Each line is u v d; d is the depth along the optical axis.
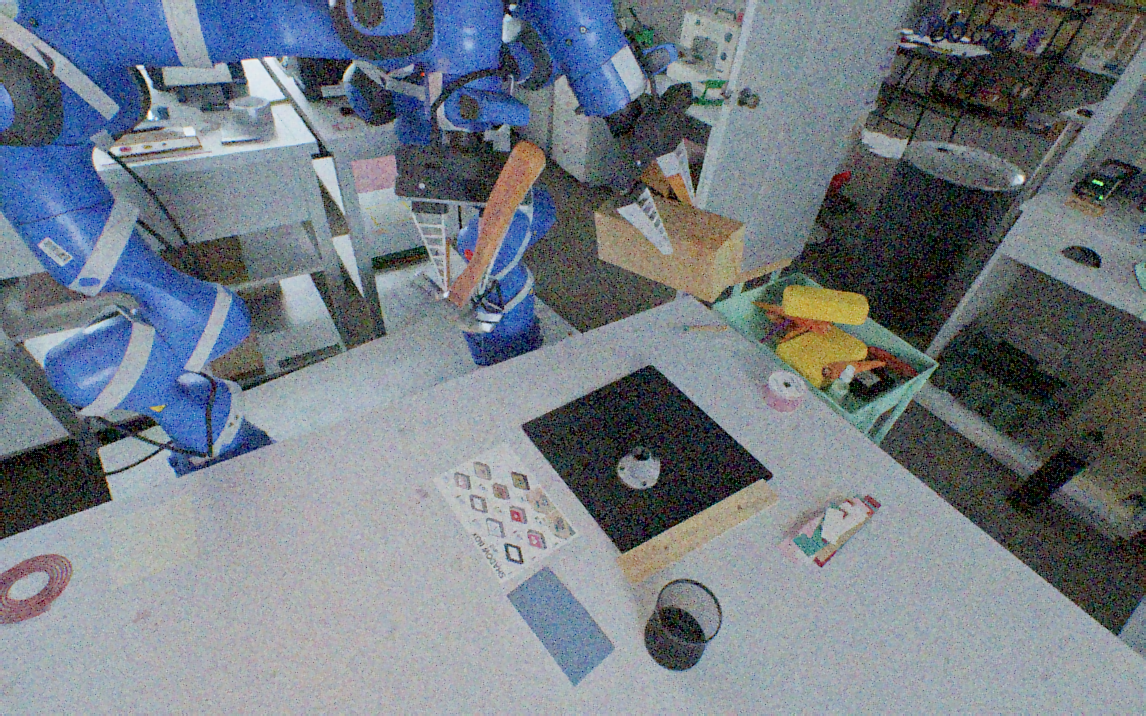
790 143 2.340
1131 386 1.936
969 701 0.711
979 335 2.239
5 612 0.699
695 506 0.890
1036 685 0.732
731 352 1.183
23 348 1.516
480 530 0.834
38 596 0.715
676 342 1.193
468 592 0.764
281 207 1.634
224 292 0.821
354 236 1.806
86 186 0.676
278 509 0.833
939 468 2.037
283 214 1.649
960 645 0.762
